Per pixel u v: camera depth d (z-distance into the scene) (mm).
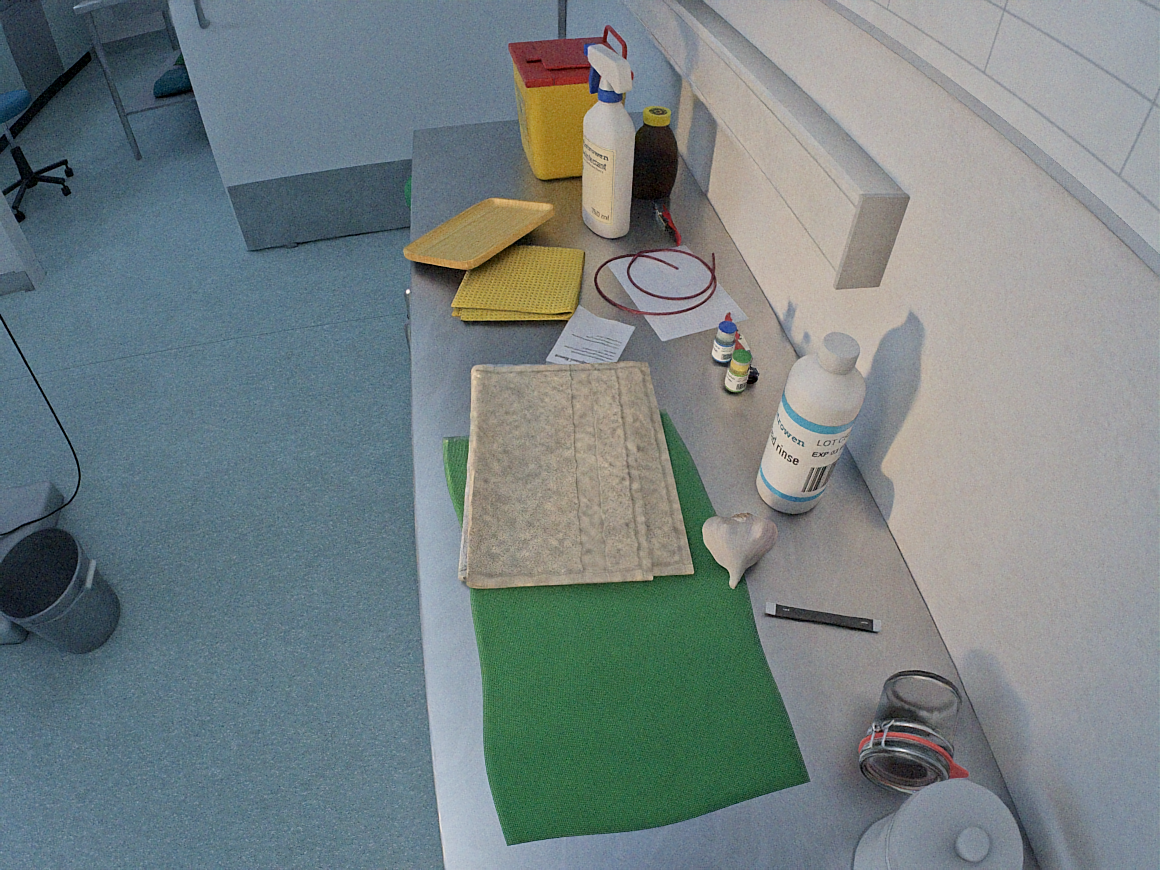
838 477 725
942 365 563
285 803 1260
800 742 542
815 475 640
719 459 735
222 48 1876
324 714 1392
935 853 394
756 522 620
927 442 601
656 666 585
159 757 1289
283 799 1265
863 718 555
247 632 1502
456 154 1160
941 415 574
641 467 710
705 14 893
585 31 1826
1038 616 472
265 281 2356
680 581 640
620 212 960
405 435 1907
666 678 578
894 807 505
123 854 1143
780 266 860
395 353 2120
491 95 2235
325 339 2156
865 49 580
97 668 1403
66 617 1302
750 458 738
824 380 570
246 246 2447
